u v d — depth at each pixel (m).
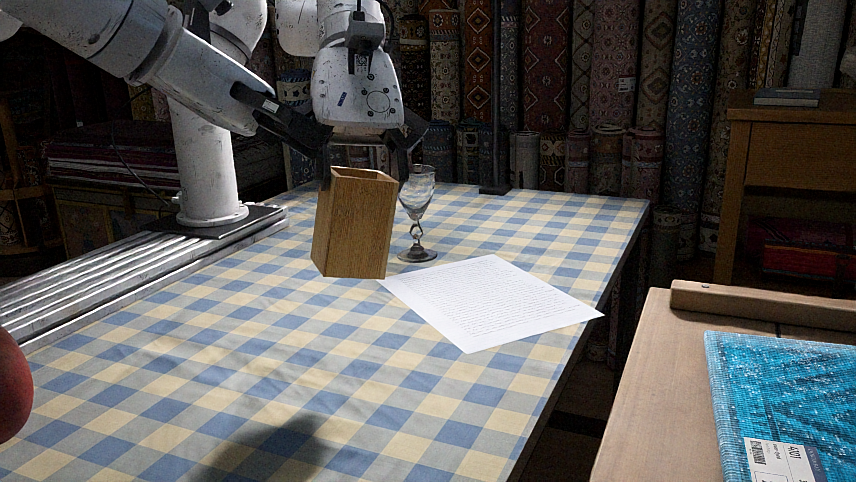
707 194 2.334
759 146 1.752
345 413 0.714
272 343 0.868
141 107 3.313
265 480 0.616
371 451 0.652
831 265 1.845
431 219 1.351
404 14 2.707
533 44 2.338
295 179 2.551
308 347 0.855
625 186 2.185
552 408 0.757
